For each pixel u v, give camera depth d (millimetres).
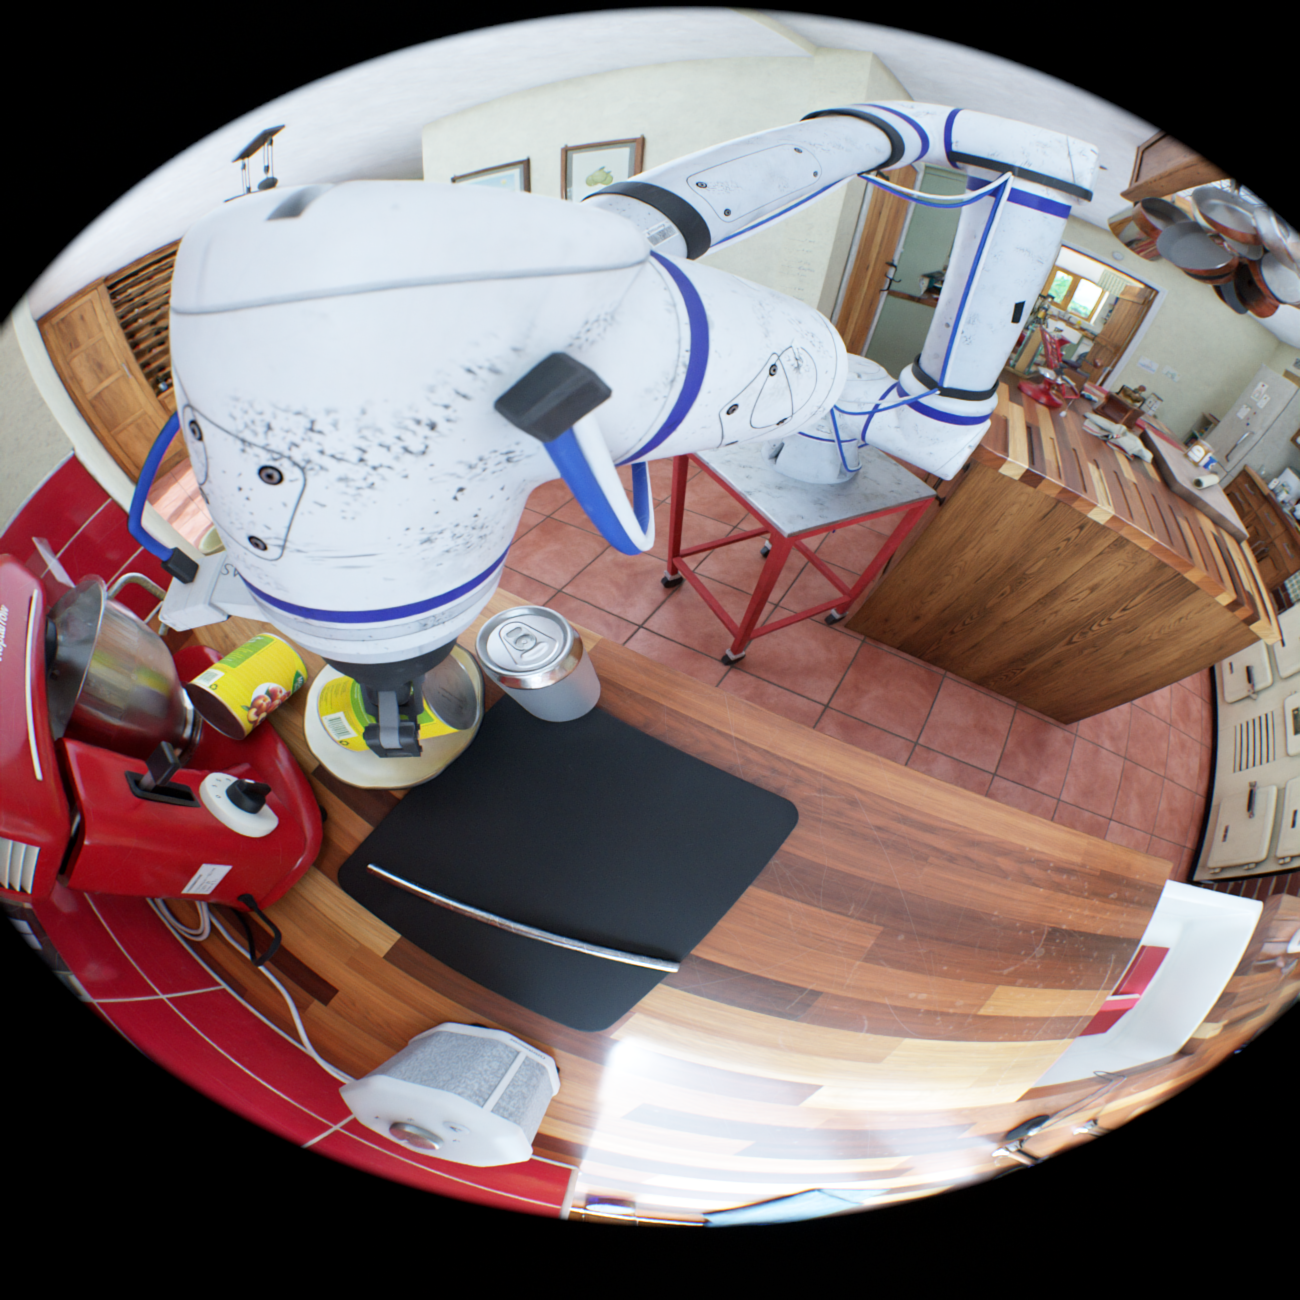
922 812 329
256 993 140
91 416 1025
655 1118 125
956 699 1350
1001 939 247
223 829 180
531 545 1629
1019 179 134
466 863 281
